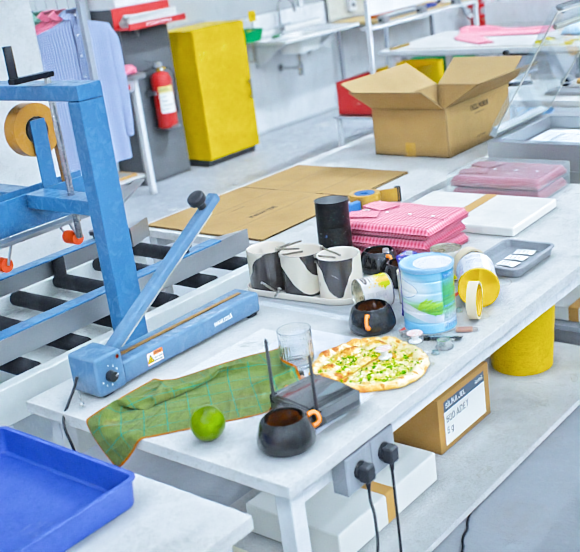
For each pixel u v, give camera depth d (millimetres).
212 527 1705
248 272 3073
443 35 7324
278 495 1822
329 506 2615
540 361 3381
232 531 1689
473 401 3077
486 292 2479
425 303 2341
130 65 7220
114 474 1822
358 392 2034
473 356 2279
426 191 3620
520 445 2964
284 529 1893
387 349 2231
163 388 2210
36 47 4475
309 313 2595
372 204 3091
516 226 2987
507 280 2645
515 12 7343
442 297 2339
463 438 3045
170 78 7639
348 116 7244
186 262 2975
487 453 2944
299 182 3914
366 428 1971
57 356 2586
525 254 2807
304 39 8794
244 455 1927
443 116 3969
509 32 6942
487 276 2465
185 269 2975
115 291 2614
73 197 2634
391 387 2114
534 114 4007
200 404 2159
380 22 7080
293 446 1880
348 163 4157
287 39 8706
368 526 2585
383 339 2339
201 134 8077
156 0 7647
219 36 8009
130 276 2643
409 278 2337
